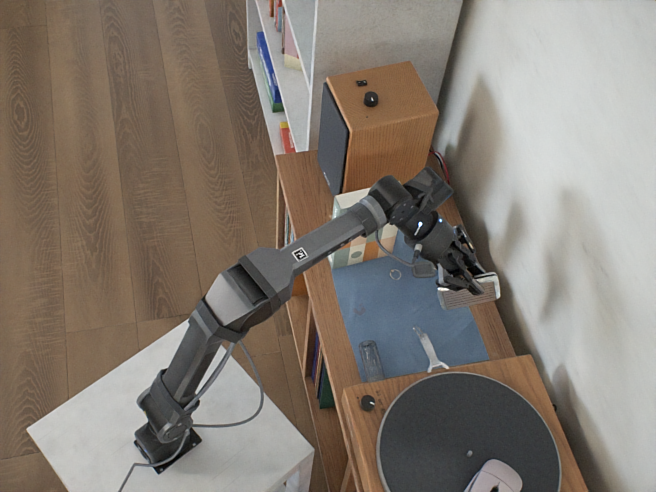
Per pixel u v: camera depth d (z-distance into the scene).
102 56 2.753
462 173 1.755
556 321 1.411
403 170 1.601
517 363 1.392
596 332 1.277
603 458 1.322
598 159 1.193
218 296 1.147
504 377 1.376
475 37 1.577
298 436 1.416
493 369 1.383
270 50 2.239
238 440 1.405
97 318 2.180
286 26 2.088
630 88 1.089
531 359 1.398
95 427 1.406
